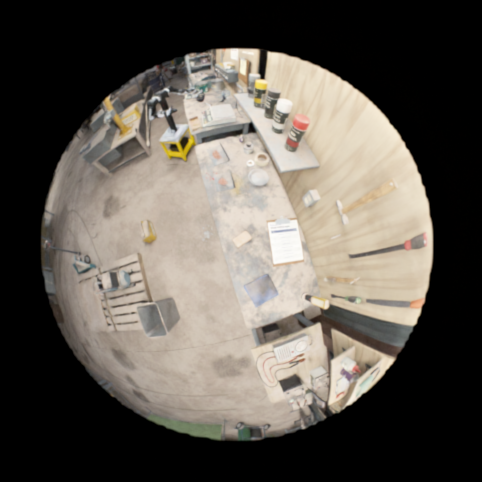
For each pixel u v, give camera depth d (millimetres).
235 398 1631
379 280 446
